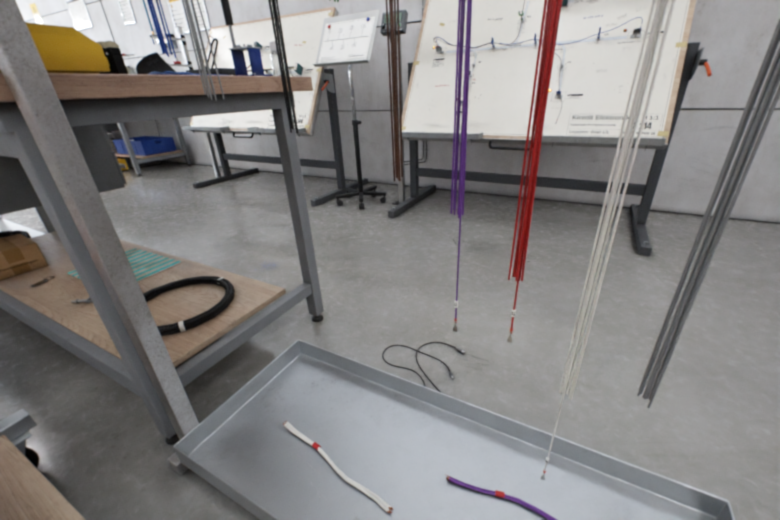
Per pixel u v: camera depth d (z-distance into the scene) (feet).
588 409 3.227
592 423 3.094
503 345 4.056
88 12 14.519
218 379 3.722
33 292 4.226
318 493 2.496
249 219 8.406
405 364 3.830
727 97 6.674
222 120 10.120
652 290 5.002
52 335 3.557
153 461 2.909
